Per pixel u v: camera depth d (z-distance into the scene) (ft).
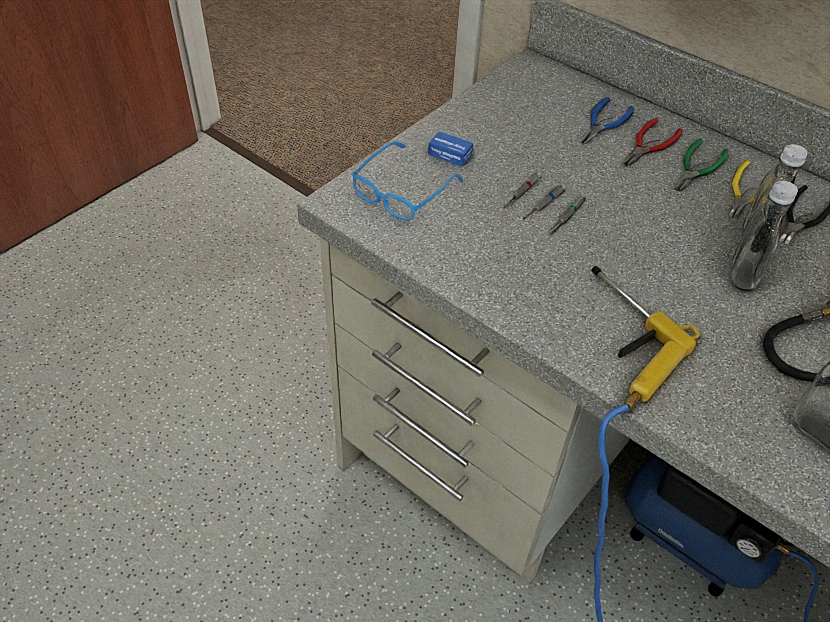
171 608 5.084
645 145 4.132
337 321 4.463
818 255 3.614
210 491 5.639
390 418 4.727
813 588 4.783
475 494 4.553
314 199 3.781
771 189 3.184
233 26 9.888
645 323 3.314
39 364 6.343
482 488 4.452
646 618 5.120
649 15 4.167
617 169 3.993
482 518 4.673
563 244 3.619
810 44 3.715
